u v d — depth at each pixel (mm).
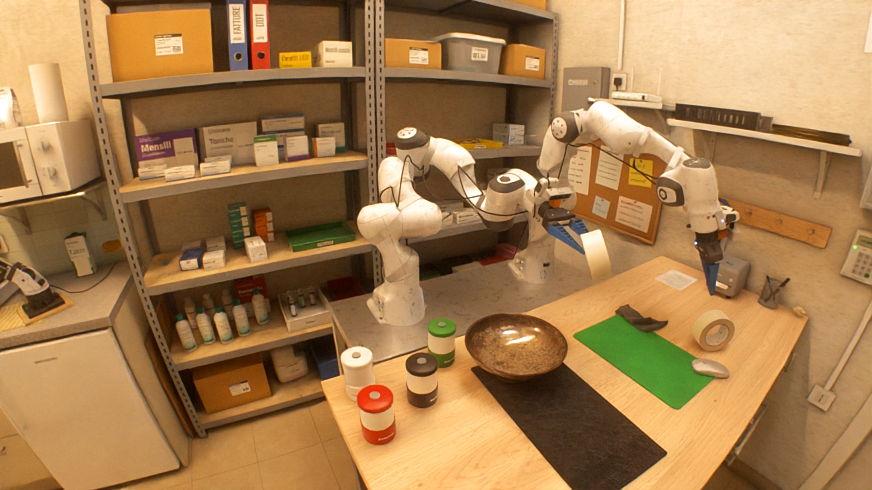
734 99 1171
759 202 1168
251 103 1580
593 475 592
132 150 1358
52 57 1058
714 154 1298
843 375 939
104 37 1145
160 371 1392
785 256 1106
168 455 1293
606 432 687
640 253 1723
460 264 2328
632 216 1719
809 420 1046
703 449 613
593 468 607
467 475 615
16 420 916
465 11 1872
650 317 1049
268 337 1640
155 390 1309
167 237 1564
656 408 739
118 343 1105
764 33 1005
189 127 1467
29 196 934
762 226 1158
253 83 1547
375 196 1651
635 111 1589
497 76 1761
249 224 1767
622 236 1805
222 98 1502
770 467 1182
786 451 1124
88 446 1091
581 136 1082
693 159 783
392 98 1934
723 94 1205
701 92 1284
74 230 1306
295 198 1852
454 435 708
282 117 1574
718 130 1067
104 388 1081
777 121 1048
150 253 1539
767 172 1120
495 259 2360
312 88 1704
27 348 897
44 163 935
